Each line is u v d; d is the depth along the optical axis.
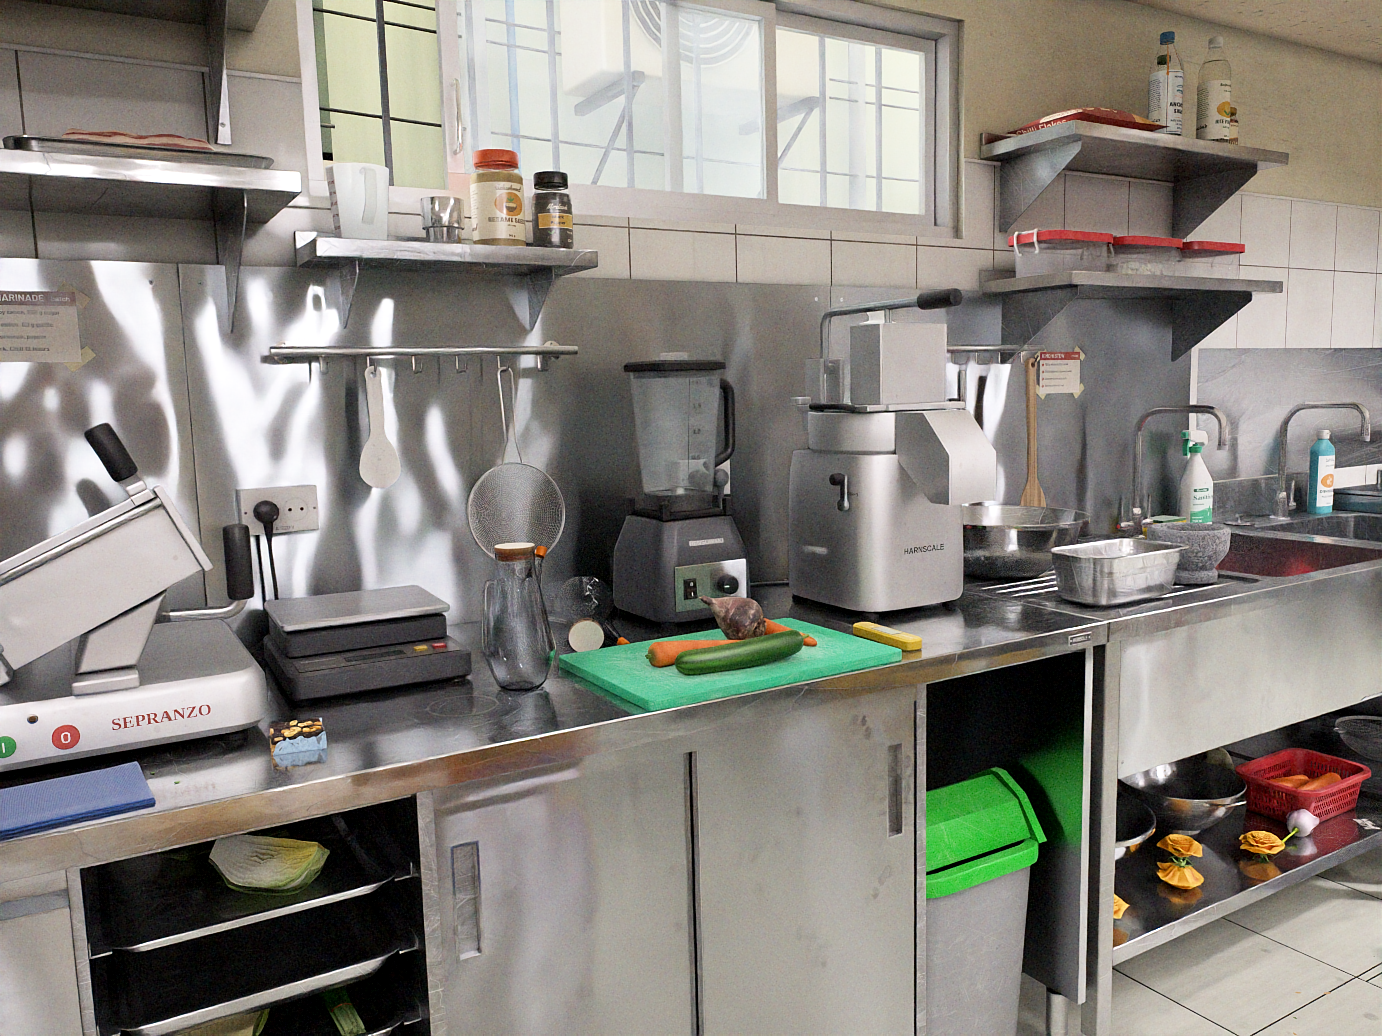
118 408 1.649
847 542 1.923
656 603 1.878
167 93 1.651
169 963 1.378
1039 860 2.012
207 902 1.296
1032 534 2.179
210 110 1.684
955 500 1.803
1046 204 2.658
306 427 1.794
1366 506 3.276
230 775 1.202
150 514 1.222
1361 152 3.356
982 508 2.512
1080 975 1.955
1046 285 2.391
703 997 1.524
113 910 1.255
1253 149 2.617
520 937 1.387
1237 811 2.592
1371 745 3.082
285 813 1.166
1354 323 3.424
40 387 1.594
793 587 2.083
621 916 1.463
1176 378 2.971
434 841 1.289
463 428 1.934
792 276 2.285
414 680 1.538
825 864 1.616
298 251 1.742
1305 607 2.209
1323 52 3.201
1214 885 2.220
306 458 1.799
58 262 1.591
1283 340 3.233
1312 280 3.281
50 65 1.571
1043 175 2.456
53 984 1.092
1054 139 2.342
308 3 1.763
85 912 1.173
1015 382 2.648
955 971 1.880
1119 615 1.895
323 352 1.742
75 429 1.622
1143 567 1.996
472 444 1.946
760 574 2.304
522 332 1.975
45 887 1.100
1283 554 2.736
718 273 2.190
